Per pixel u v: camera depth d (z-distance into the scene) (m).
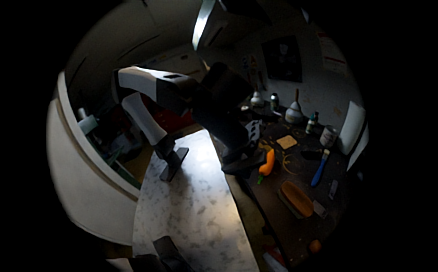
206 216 0.192
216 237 0.136
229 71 0.096
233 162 0.171
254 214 0.682
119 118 2.435
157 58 2.059
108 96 2.050
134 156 2.514
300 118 0.334
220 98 0.121
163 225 0.179
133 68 0.152
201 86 0.121
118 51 0.760
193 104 0.187
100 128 2.485
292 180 0.190
